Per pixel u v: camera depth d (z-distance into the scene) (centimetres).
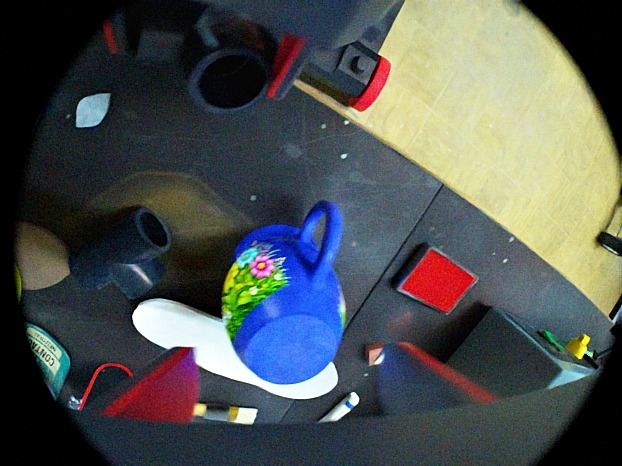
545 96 119.6
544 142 130.7
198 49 10.5
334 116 23.4
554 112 124.4
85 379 29.5
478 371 34.4
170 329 28.2
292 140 23.5
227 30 10.5
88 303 25.6
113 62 17.9
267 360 17.2
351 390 40.0
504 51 106.6
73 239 22.7
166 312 27.4
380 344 36.0
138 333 28.3
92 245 20.2
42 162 19.3
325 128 23.6
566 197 150.6
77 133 19.3
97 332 27.2
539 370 27.8
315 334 17.2
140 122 20.3
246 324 16.7
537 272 38.2
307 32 8.1
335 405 40.8
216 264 26.9
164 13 9.7
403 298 34.1
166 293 27.0
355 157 25.3
